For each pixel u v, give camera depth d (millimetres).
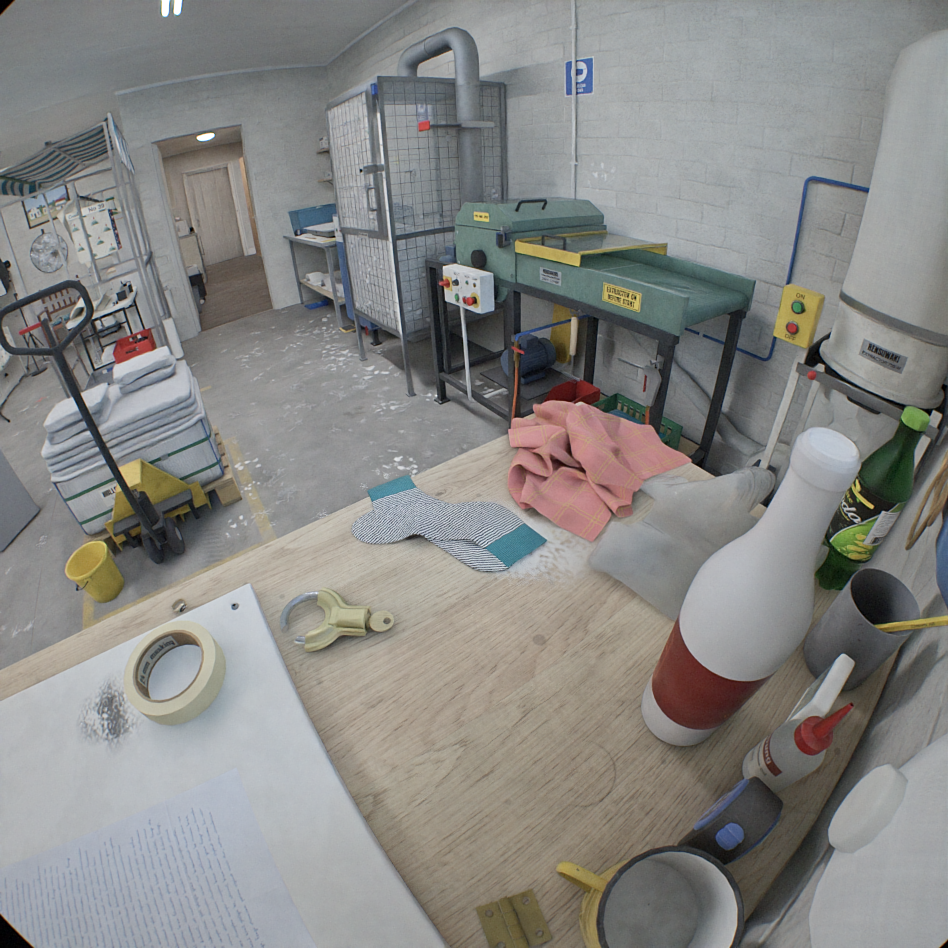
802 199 1196
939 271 632
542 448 597
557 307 2331
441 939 199
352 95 1815
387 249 2243
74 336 1034
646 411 1367
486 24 1861
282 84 3304
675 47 1254
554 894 232
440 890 237
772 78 1059
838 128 984
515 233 1563
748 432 1811
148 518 1515
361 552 512
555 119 1888
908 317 725
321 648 408
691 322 1225
